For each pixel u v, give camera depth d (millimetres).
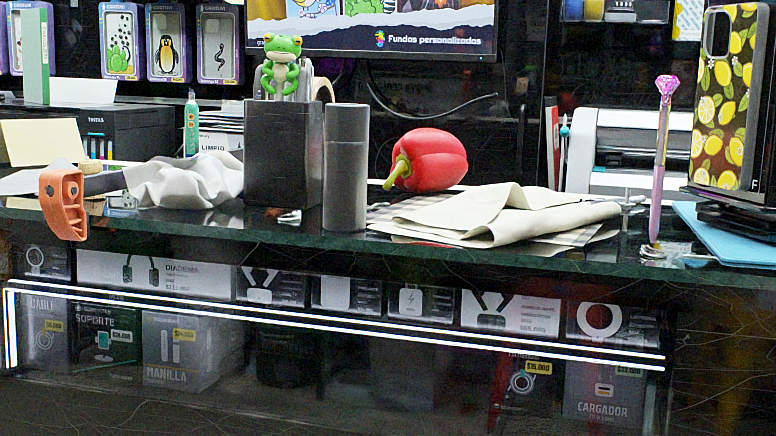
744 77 697
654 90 1910
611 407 762
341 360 910
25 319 845
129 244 764
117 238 766
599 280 654
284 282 759
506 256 659
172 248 753
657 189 693
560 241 708
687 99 1894
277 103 806
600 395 763
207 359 813
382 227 732
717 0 750
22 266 834
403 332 717
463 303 717
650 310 676
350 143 703
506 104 1797
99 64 2284
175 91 2235
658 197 694
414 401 805
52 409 818
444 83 1826
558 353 684
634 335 683
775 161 683
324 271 716
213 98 2209
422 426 749
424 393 825
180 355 803
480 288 681
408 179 936
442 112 1837
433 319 728
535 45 1761
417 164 916
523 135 1798
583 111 1799
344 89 1889
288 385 834
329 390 824
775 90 676
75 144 1107
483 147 1825
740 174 703
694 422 652
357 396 812
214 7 2114
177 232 735
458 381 861
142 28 2205
